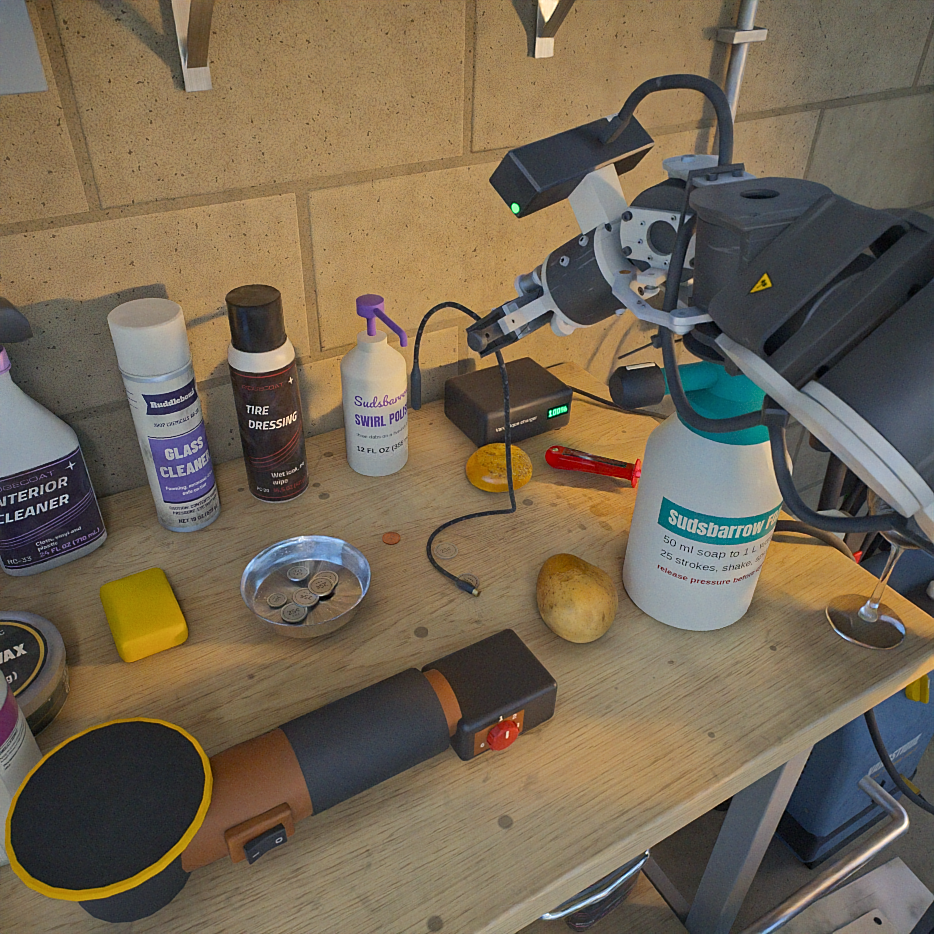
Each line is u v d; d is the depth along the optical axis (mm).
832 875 788
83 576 809
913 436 273
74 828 495
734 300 354
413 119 874
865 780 872
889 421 275
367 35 804
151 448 803
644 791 633
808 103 1167
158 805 508
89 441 876
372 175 885
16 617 702
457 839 599
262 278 880
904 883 1012
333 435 1014
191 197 800
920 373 273
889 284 309
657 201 457
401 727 596
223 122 778
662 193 453
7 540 771
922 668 760
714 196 394
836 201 341
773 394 347
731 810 1006
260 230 851
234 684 707
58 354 811
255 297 786
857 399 282
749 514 681
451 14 836
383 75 833
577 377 1141
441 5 826
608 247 496
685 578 728
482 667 663
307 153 834
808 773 1387
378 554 842
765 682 720
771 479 676
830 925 970
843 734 1292
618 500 922
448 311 1030
